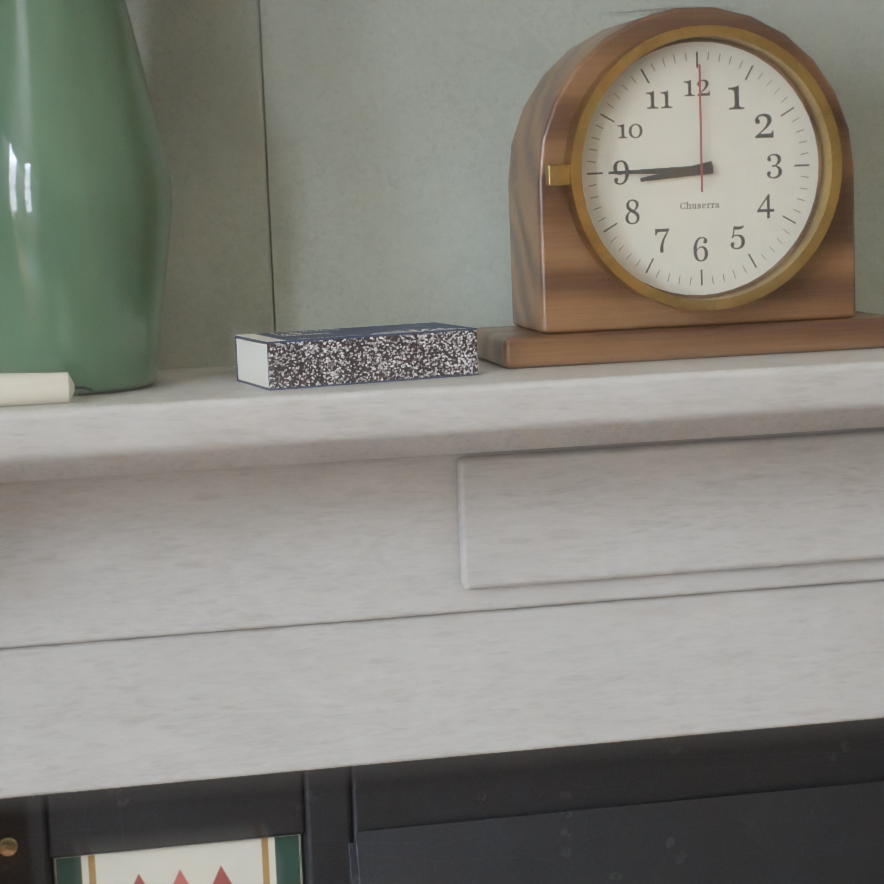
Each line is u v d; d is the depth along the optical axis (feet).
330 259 4.084
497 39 4.096
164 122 3.991
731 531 4.023
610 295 3.795
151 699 3.887
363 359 3.576
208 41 3.989
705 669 4.092
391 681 3.972
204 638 3.892
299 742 3.951
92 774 3.882
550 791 4.199
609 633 4.045
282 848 4.136
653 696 4.078
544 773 4.192
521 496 3.934
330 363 3.555
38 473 3.430
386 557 3.924
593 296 3.789
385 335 3.586
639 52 3.696
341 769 4.110
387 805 4.137
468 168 4.115
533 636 4.016
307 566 3.897
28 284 3.494
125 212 3.512
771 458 4.021
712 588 4.057
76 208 3.466
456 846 4.143
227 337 4.063
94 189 3.474
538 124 3.802
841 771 4.317
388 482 3.908
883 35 4.247
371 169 4.078
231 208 4.035
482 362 3.911
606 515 3.971
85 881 4.067
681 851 4.217
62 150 3.457
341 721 3.962
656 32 3.753
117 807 4.032
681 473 3.990
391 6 4.048
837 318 3.894
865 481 4.064
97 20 3.511
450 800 4.161
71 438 3.372
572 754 4.199
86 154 3.469
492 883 4.138
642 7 4.144
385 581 3.929
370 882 4.099
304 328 4.090
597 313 3.794
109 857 4.071
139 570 3.837
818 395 3.611
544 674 4.029
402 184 4.093
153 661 3.879
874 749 4.325
